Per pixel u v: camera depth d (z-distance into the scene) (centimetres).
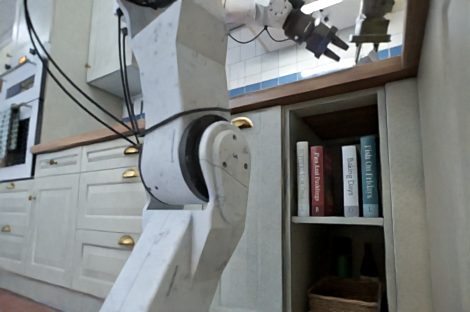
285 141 83.4
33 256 153.2
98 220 124.8
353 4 118.1
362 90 73.4
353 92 74.6
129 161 117.9
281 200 80.0
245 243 84.5
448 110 33.8
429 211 56.7
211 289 41.3
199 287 39.5
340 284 103.3
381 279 112.5
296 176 87.3
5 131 166.8
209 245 38.0
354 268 118.2
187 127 39.2
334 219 74.6
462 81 26.8
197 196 40.1
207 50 43.5
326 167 83.7
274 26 91.9
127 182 117.8
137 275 37.8
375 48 84.4
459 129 29.0
